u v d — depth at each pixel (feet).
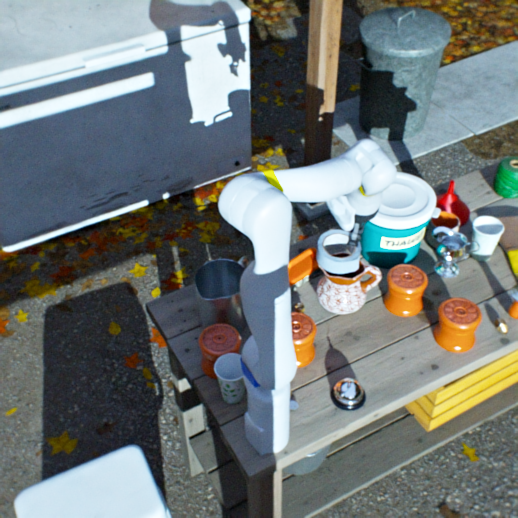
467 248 7.250
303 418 5.904
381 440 7.881
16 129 9.757
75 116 10.053
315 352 6.364
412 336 6.484
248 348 5.080
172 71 10.371
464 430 7.974
